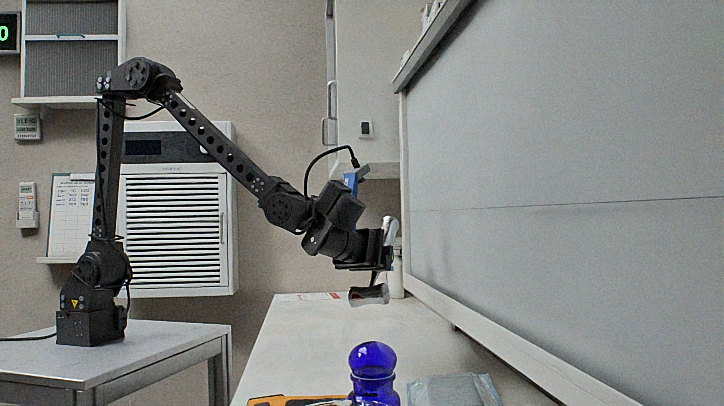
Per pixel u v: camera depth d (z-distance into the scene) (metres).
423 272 1.161
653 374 0.385
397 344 1.156
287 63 1.997
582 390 0.462
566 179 0.514
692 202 0.343
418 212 1.201
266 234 1.971
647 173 0.390
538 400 0.786
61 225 1.868
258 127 1.980
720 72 0.316
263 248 1.969
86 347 1.014
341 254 0.905
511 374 0.919
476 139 0.784
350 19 1.390
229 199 1.815
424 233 1.144
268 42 1.993
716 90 0.320
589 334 0.475
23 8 1.845
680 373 0.356
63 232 1.864
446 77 0.942
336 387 0.873
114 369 0.864
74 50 1.871
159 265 1.788
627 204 0.415
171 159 1.799
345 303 1.714
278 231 1.976
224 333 1.184
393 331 1.286
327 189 0.878
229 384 1.196
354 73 1.387
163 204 1.794
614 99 0.430
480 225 0.774
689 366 0.347
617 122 0.426
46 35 1.850
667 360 0.369
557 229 0.535
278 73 1.993
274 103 1.988
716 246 0.323
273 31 1.996
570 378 0.483
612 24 0.429
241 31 1.985
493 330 0.686
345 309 1.604
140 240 1.856
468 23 0.809
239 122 1.974
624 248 0.420
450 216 0.935
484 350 1.087
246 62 1.983
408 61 1.148
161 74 0.996
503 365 0.975
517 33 0.624
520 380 0.884
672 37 0.358
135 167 1.789
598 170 0.457
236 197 1.941
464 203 0.851
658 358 0.379
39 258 1.818
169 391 1.922
